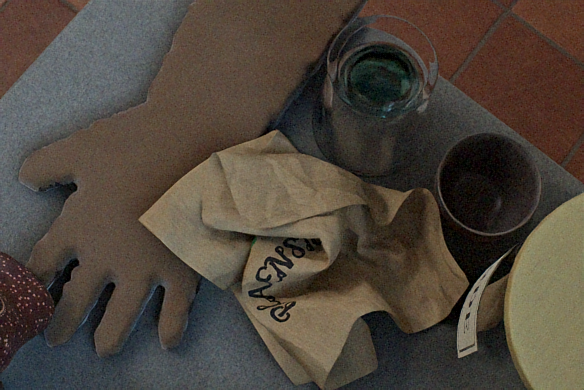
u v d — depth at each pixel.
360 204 0.653
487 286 0.535
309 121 0.710
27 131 0.711
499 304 0.477
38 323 0.623
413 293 0.675
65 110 0.715
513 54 1.644
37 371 0.665
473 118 0.709
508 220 0.665
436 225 0.645
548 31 1.653
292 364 0.644
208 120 0.687
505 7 1.668
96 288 0.660
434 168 0.700
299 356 0.618
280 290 0.651
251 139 0.683
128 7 0.735
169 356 0.668
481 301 0.537
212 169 0.652
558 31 1.653
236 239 0.651
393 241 0.680
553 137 1.604
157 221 0.635
